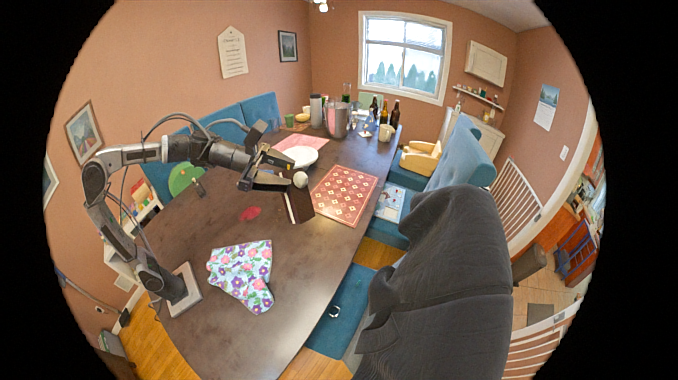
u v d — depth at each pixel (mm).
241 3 682
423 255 274
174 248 404
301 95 2174
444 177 608
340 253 428
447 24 787
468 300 111
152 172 615
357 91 2049
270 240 461
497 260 117
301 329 275
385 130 879
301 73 1963
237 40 942
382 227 808
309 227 498
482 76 892
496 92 954
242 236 469
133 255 154
